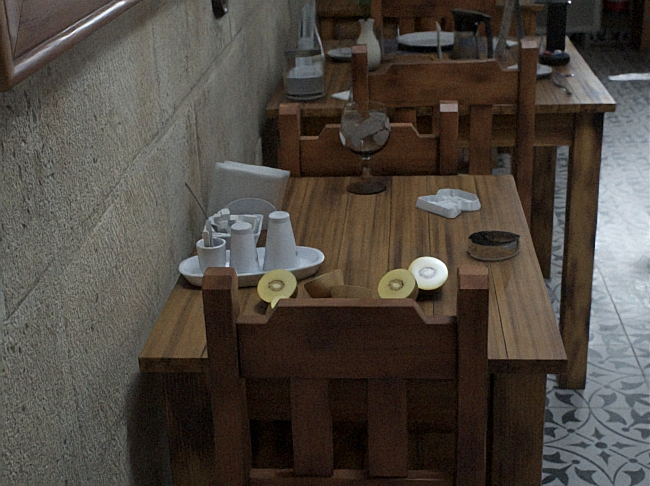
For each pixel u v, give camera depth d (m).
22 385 0.942
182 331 1.318
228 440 1.230
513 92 2.182
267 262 1.461
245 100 2.227
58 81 1.043
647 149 4.475
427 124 2.399
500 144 2.404
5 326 0.906
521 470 1.302
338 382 1.287
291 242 1.454
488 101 2.192
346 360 1.193
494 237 1.533
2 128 0.899
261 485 1.269
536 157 3.113
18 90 0.936
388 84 2.186
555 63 2.667
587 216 2.444
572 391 2.620
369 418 1.226
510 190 1.773
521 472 1.303
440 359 1.184
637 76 5.716
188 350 1.270
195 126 1.712
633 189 4.007
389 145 1.865
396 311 1.164
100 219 1.183
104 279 1.195
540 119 2.375
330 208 1.722
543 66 2.597
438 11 3.193
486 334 1.151
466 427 1.198
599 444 2.396
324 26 3.653
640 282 3.213
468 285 1.132
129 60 1.307
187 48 1.648
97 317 1.169
